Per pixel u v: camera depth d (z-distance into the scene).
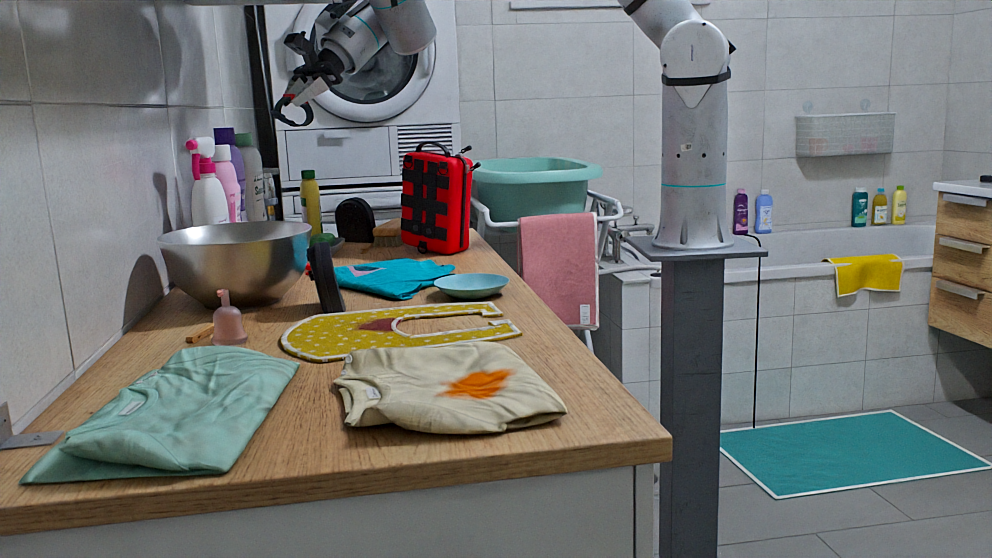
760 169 3.491
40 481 0.631
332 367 0.894
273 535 0.649
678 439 1.594
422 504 0.665
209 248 1.097
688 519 1.633
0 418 0.708
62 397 0.830
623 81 3.311
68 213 0.910
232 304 1.161
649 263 3.383
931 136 3.594
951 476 2.435
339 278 1.294
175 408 0.757
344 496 0.640
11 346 0.746
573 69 3.267
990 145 3.342
